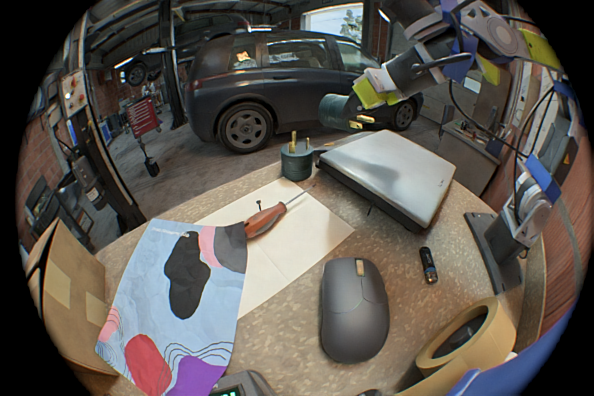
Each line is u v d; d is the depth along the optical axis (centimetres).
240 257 21.1
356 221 26.2
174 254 20.7
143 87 489.3
